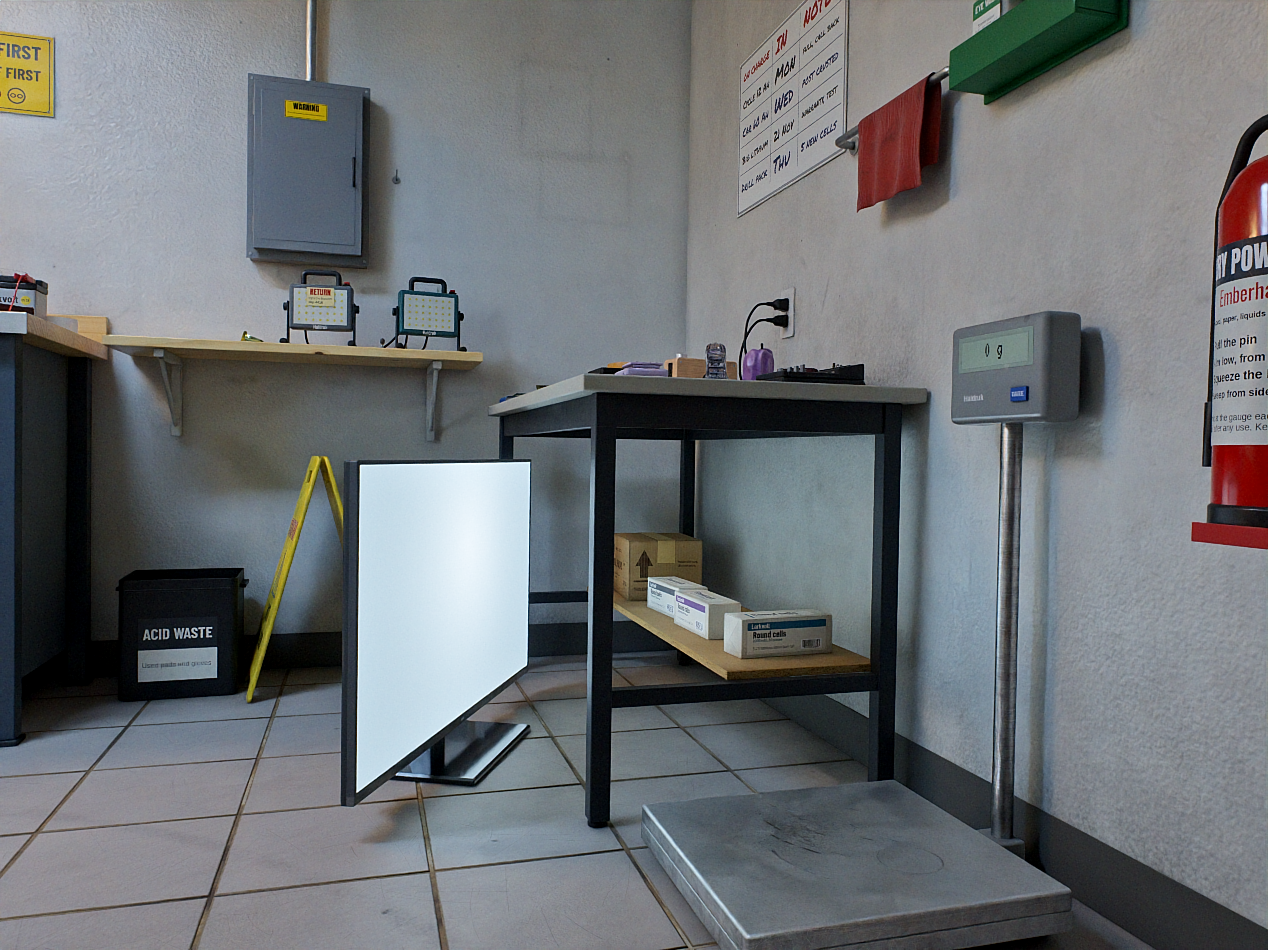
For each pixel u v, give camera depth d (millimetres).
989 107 1533
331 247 2557
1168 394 1186
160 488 2538
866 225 1906
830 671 1705
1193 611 1147
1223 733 1106
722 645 1870
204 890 1312
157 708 2222
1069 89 1359
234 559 2597
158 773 1779
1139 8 1237
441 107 2731
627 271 2908
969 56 1454
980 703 1540
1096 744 1296
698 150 2875
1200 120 1145
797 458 2198
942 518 1646
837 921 1094
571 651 2882
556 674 2632
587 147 2861
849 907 1129
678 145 2947
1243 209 900
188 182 2540
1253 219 890
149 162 2511
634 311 2918
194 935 1191
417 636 1698
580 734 2074
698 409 1592
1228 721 1099
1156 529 1202
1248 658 1076
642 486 2939
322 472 2535
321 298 2461
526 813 1612
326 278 2650
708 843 1309
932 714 1669
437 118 2729
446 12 2729
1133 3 1247
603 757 1551
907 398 1670
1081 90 1336
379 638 1544
